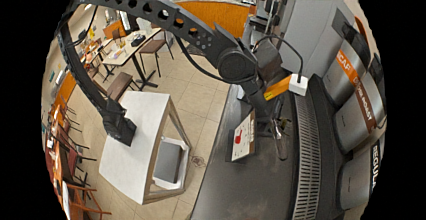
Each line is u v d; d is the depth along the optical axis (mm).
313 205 169
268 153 297
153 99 500
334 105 262
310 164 239
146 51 1393
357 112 104
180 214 838
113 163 327
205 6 1895
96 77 1907
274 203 223
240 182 259
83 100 1484
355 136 110
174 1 1871
